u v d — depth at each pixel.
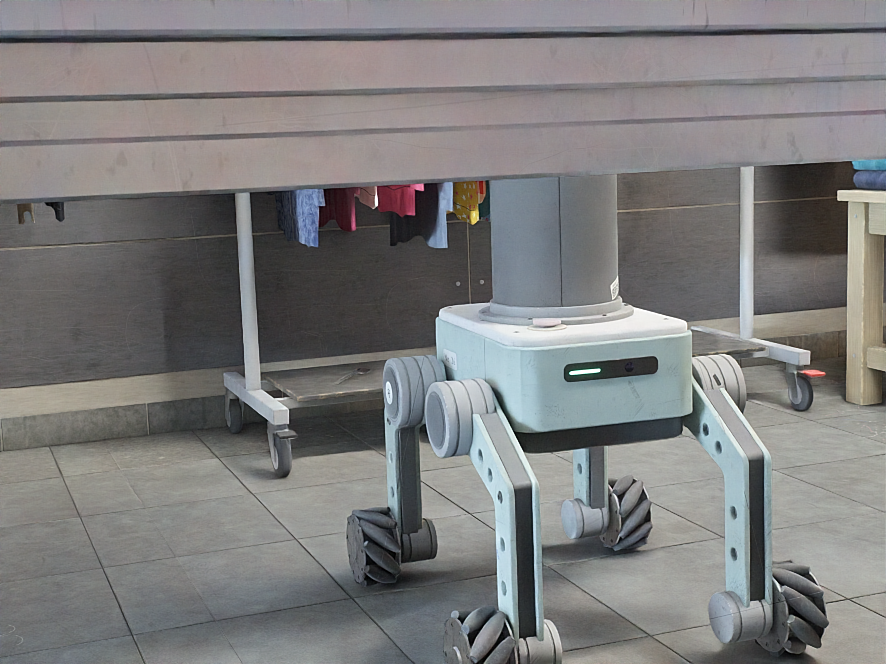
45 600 1.917
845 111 0.520
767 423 2.844
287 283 3.004
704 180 3.357
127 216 2.860
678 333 1.611
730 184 3.386
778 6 0.479
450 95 0.462
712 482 2.404
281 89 0.430
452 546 2.092
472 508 2.293
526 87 0.460
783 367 3.457
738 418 1.622
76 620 1.834
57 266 2.821
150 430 2.935
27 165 0.405
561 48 0.462
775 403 3.035
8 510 2.385
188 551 2.115
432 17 0.434
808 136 0.502
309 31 0.421
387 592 1.901
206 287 2.940
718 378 1.666
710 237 3.385
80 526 2.271
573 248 1.636
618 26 0.458
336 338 3.062
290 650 1.700
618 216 3.283
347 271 3.051
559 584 1.906
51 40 0.404
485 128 0.457
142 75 0.414
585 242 1.640
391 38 0.441
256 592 1.917
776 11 0.479
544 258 1.638
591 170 0.472
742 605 1.589
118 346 2.888
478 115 0.466
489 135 0.457
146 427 2.931
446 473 2.527
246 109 0.437
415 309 3.123
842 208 3.517
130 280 2.879
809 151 0.503
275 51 0.427
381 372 2.819
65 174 0.409
